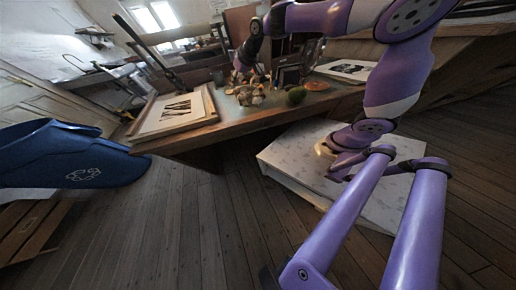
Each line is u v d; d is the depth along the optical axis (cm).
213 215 79.4
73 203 94.3
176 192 96.2
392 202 29.7
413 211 9.2
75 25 223.3
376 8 13.8
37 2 179.9
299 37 75.7
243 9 78.8
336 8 15.7
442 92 84.0
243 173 98.9
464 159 79.4
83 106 168.4
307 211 72.5
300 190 64.4
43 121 79.9
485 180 69.6
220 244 67.9
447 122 102.9
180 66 76.4
